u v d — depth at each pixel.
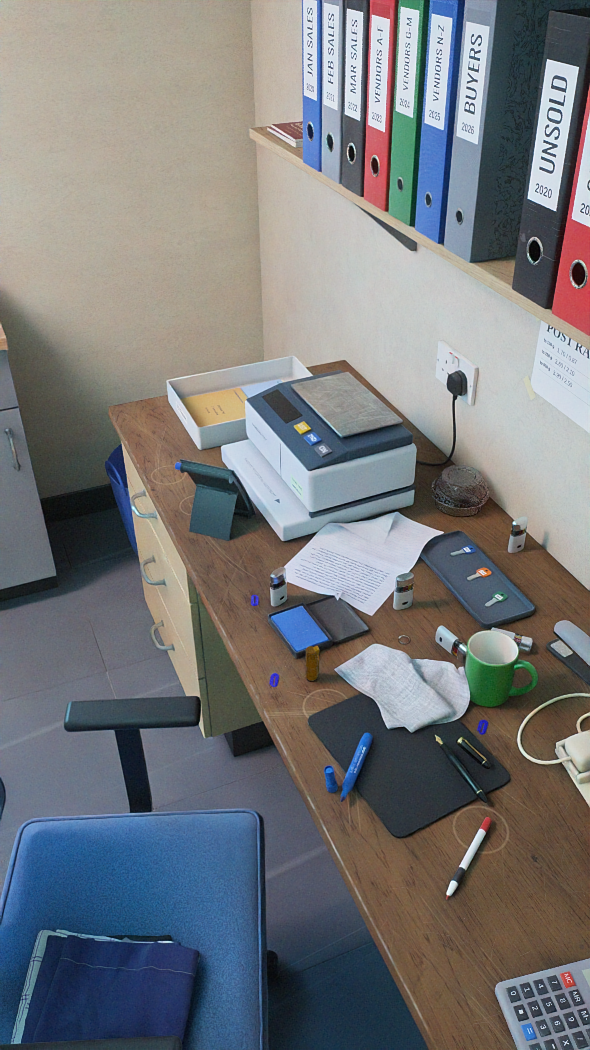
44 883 1.476
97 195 2.562
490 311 1.719
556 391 1.585
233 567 1.700
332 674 1.470
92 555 2.940
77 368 2.829
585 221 1.009
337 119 1.520
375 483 1.769
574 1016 1.010
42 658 2.555
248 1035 1.283
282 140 1.837
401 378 2.139
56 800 2.163
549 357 1.580
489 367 1.770
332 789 1.275
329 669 1.479
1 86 2.320
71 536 3.026
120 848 1.520
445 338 1.902
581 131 0.995
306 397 1.857
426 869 1.181
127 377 2.913
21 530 2.564
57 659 2.551
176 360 2.948
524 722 1.375
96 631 2.645
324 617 1.578
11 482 2.468
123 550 2.960
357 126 1.460
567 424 1.580
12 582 2.651
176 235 2.716
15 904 1.453
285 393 1.903
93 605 2.739
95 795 2.173
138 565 2.894
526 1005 1.025
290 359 2.302
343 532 1.783
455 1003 1.041
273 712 1.405
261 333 3.014
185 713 1.498
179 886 1.466
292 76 2.303
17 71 2.315
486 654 1.437
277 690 1.443
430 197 1.301
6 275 2.587
